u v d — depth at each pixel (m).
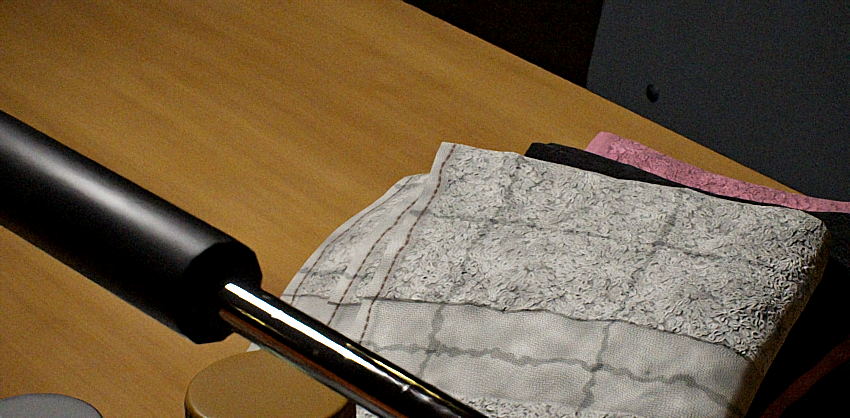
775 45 1.047
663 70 1.105
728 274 0.664
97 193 0.389
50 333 0.756
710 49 1.080
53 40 0.978
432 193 0.716
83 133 0.894
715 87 1.079
